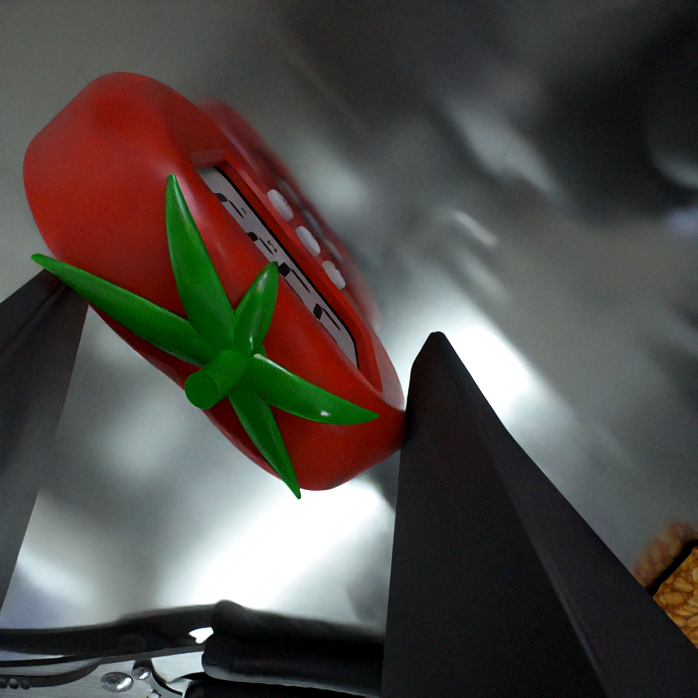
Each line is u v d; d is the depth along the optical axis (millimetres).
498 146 125
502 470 73
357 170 126
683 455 178
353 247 136
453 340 151
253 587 198
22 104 116
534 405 164
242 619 208
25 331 60
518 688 62
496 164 127
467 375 89
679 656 58
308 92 117
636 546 199
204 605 202
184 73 114
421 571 88
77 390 152
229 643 204
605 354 156
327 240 134
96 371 149
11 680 202
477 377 157
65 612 199
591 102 122
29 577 189
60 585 192
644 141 127
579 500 185
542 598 61
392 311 145
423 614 85
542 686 59
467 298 144
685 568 199
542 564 61
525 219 134
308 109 119
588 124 124
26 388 64
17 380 60
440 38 114
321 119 120
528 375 158
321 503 179
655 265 143
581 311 148
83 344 145
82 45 111
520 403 163
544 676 59
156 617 204
